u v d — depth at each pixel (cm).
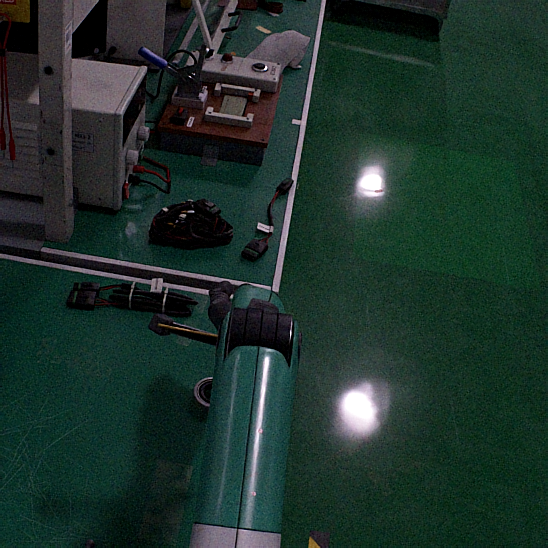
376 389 225.7
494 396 228.6
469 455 211.4
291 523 189.9
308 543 186.1
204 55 154.0
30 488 97.7
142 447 105.1
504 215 297.6
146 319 122.8
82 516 95.9
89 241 134.6
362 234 277.6
